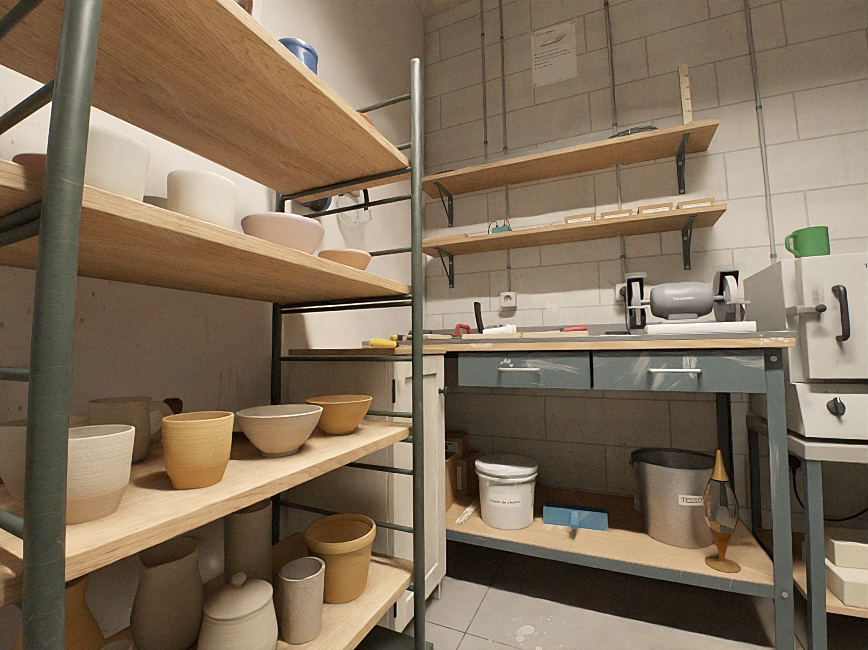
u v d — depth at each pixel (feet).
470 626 3.663
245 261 1.790
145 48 1.729
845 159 4.499
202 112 2.228
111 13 1.533
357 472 3.378
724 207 4.402
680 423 5.056
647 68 5.489
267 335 3.592
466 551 5.088
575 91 5.895
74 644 1.543
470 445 6.225
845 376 3.129
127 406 1.888
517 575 4.513
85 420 1.566
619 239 5.512
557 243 5.843
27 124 2.075
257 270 1.991
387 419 3.303
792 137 4.734
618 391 5.392
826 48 4.626
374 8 5.540
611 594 4.105
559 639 3.465
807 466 3.133
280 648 2.037
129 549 1.155
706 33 5.198
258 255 1.683
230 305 3.247
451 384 6.427
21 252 1.551
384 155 2.782
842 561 3.191
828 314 3.203
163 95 2.064
